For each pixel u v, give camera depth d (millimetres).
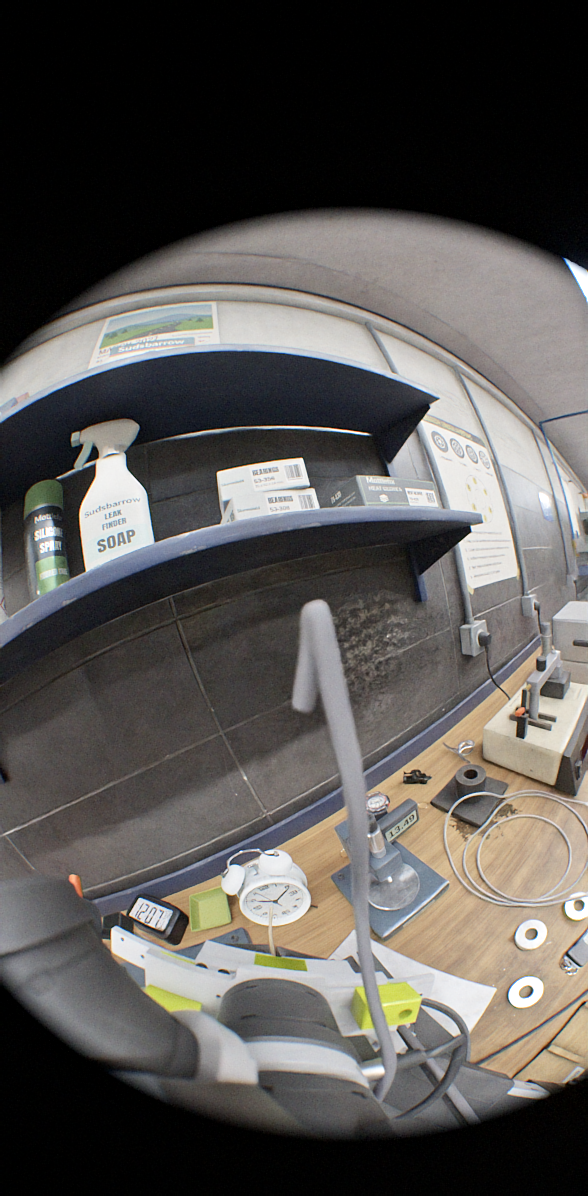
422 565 543
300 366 190
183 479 290
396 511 283
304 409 301
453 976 159
